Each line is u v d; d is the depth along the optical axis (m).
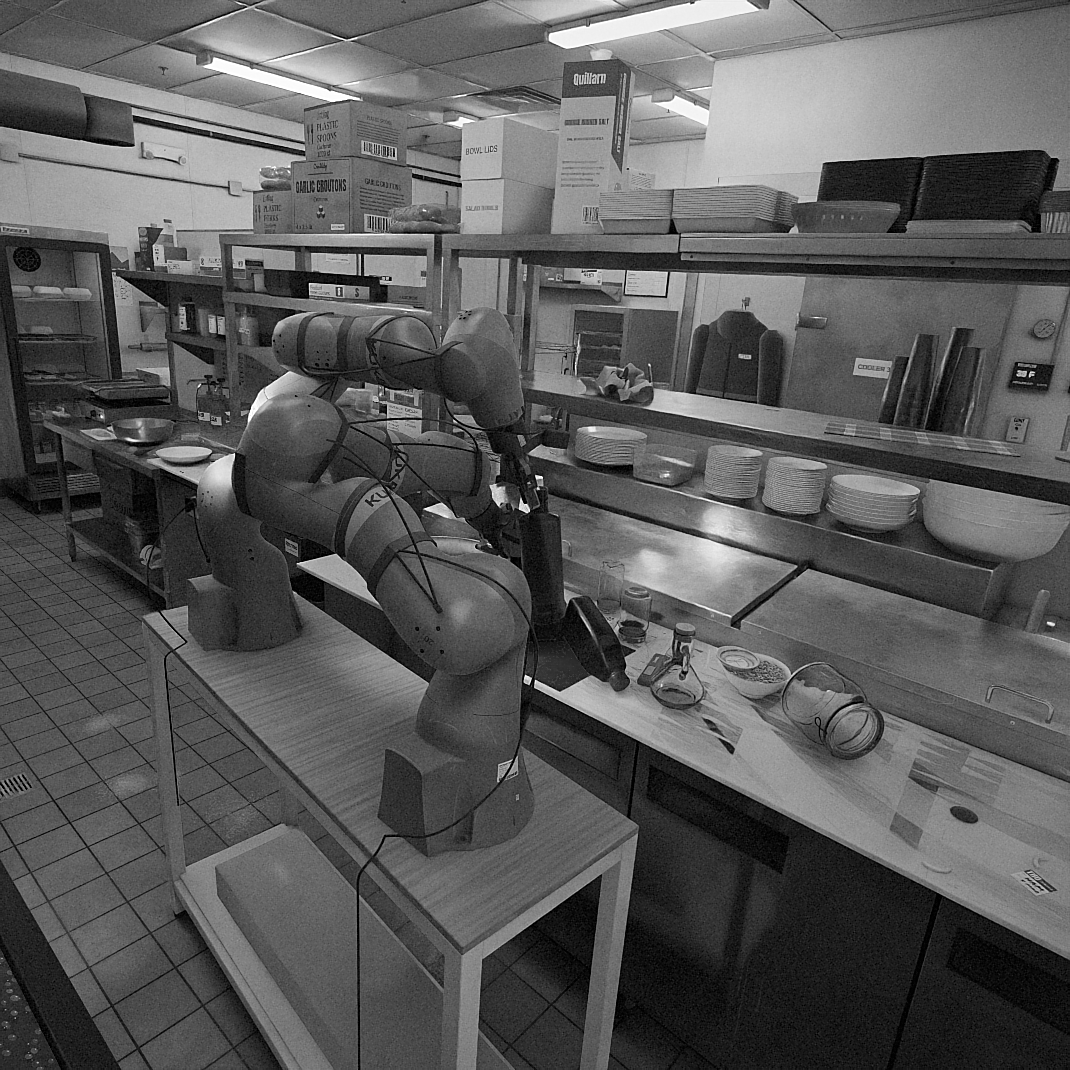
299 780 1.307
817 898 1.382
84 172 5.708
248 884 1.960
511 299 2.851
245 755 2.891
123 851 2.376
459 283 2.804
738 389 4.482
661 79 4.761
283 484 1.203
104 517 4.640
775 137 4.190
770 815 1.416
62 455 4.452
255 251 3.951
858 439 1.779
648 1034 1.898
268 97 5.984
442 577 1.078
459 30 4.134
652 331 6.580
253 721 1.465
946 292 3.691
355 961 1.759
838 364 4.098
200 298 4.448
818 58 3.968
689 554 2.190
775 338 4.289
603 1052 1.384
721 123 4.379
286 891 1.946
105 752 2.853
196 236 4.342
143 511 4.170
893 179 1.742
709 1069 1.821
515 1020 1.911
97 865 2.314
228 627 1.738
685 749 1.440
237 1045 1.802
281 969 1.756
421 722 1.186
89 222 5.814
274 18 4.142
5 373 5.168
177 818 2.054
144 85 5.842
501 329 1.296
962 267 1.626
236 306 4.187
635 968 1.735
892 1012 1.324
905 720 1.598
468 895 1.079
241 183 6.557
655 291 6.970
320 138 2.960
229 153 6.464
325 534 1.170
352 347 1.400
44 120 0.402
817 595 1.942
